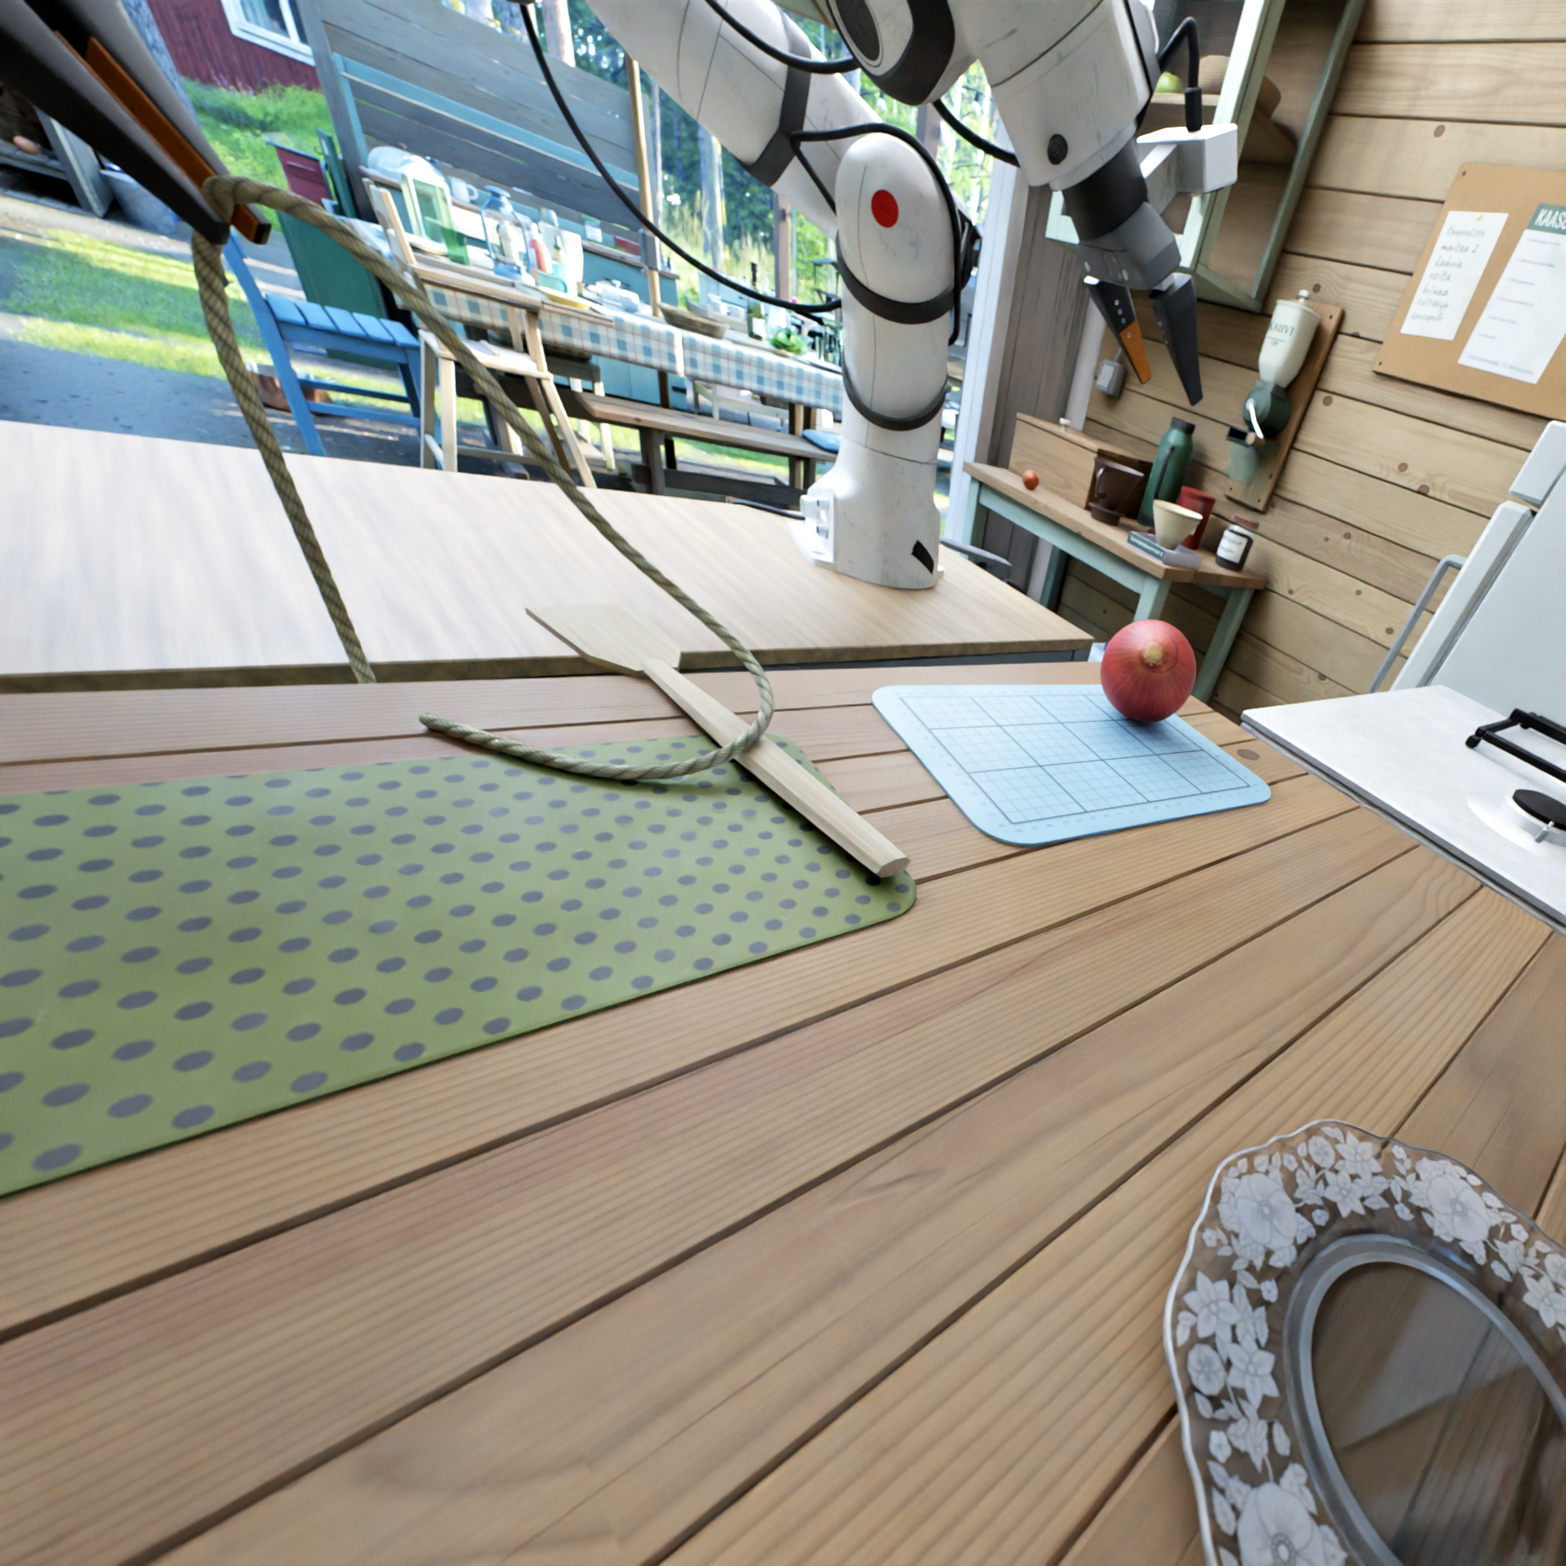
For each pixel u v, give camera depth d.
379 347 2.451
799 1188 0.174
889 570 0.802
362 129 3.465
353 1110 0.158
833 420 6.833
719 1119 0.181
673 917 0.228
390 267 0.215
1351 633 1.629
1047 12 0.340
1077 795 0.376
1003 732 0.411
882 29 0.370
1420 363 1.373
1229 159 0.409
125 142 0.192
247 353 3.221
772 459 4.688
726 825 0.273
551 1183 0.158
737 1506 0.126
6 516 0.422
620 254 3.977
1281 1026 0.277
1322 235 1.453
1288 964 0.312
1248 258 1.482
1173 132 0.431
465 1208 0.150
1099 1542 0.137
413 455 2.810
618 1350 0.139
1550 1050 0.319
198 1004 0.165
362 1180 0.148
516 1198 0.154
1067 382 2.035
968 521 1.928
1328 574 1.632
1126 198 0.415
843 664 0.649
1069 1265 0.178
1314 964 0.318
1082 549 1.656
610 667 0.342
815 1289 0.157
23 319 2.743
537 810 0.249
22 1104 0.141
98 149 0.194
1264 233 1.469
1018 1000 0.246
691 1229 0.159
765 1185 0.172
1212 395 1.727
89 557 0.414
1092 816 0.362
